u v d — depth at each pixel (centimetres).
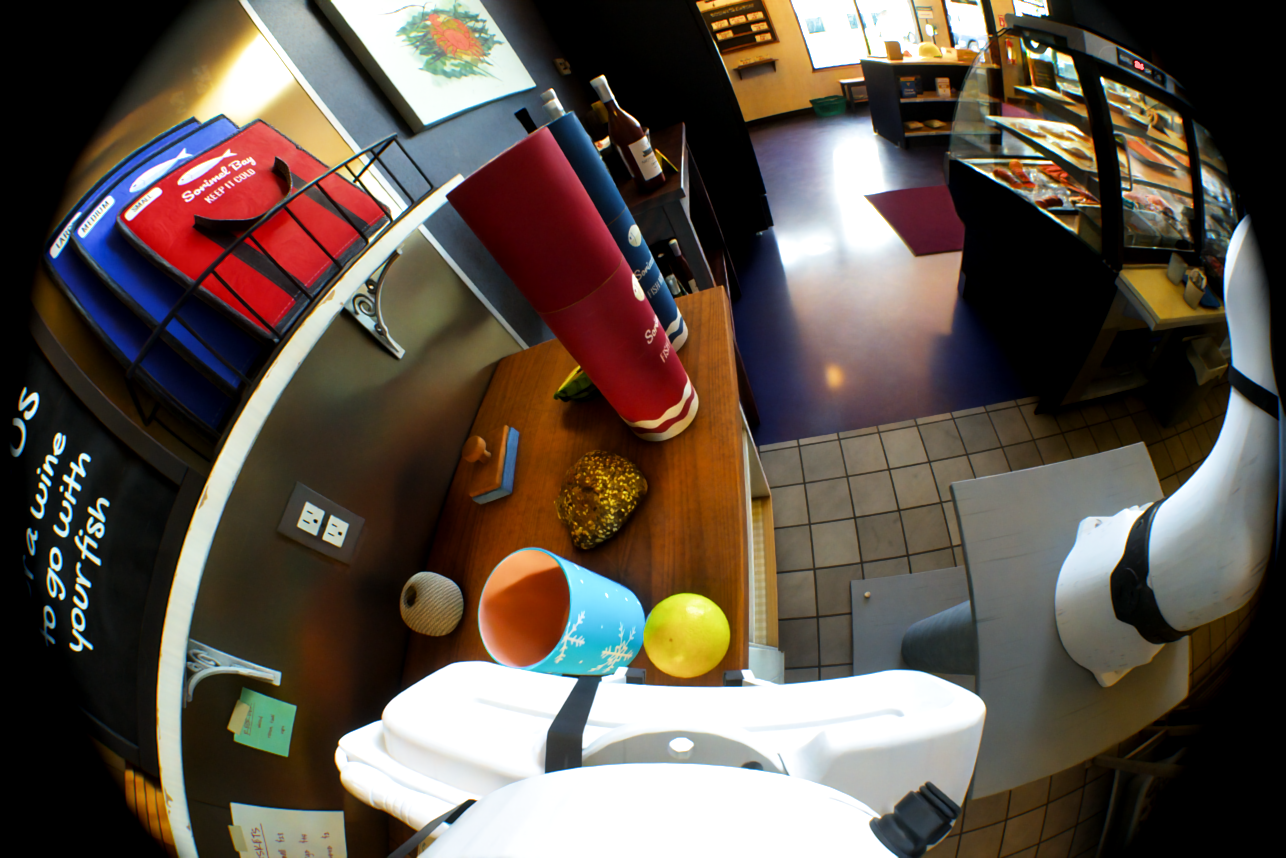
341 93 33.3
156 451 12.6
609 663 27.8
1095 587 15.0
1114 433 68.4
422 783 5.9
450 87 55.2
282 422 32.2
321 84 28.7
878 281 157.8
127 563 7.9
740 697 11.3
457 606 39.6
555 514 44.2
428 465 53.8
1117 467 20.8
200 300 16.6
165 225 10.3
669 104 150.2
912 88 175.2
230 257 17.5
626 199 79.4
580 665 24.9
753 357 165.0
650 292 43.4
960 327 124.5
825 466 123.4
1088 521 20.7
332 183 27.4
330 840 16.4
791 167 268.9
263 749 16.8
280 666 24.4
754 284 193.8
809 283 176.7
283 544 29.8
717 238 164.7
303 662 27.4
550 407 56.2
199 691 13.1
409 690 9.2
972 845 33.2
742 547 33.0
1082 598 16.4
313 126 30.4
